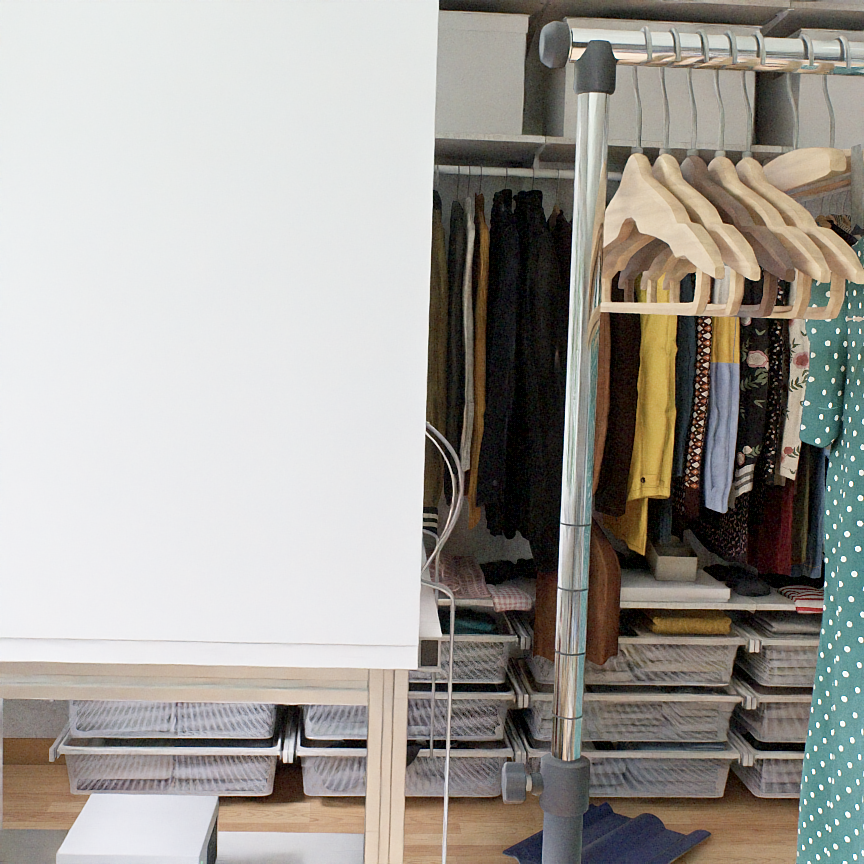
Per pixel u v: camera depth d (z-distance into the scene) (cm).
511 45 312.9
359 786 327.6
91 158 142.4
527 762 350.2
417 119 143.4
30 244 143.0
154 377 145.0
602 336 301.3
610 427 305.7
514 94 314.1
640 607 324.8
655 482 304.1
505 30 312.0
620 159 339.9
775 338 305.5
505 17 311.7
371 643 148.8
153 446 145.7
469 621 327.8
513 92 314.0
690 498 309.8
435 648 155.4
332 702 151.0
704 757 329.9
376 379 146.0
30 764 356.9
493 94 313.7
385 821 153.7
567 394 95.3
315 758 324.7
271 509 146.9
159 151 142.6
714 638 327.6
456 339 299.5
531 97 350.2
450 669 180.4
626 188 95.2
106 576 146.9
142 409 145.2
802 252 76.0
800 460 319.6
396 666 149.8
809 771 117.5
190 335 144.7
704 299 76.5
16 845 248.9
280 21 141.8
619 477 305.5
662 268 109.1
